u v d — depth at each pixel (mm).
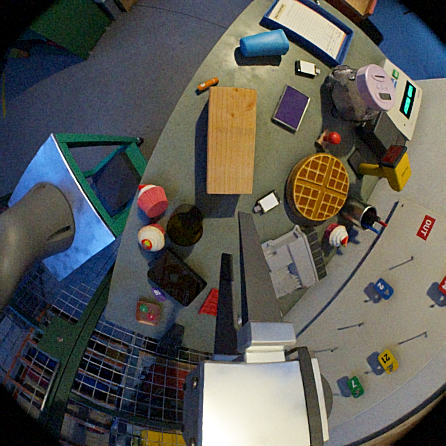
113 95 1019
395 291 315
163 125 1159
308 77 369
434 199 285
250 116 319
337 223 529
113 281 520
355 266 478
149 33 861
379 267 388
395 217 389
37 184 374
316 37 314
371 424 154
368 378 250
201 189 451
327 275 567
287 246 489
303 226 517
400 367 198
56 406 197
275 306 89
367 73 229
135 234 473
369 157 461
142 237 420
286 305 629
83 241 476
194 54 986
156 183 433
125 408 396
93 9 470
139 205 395
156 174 425
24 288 1073
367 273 417
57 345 394
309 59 349
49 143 357
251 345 65
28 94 795
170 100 1100
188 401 67
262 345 66
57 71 807
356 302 408
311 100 393
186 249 504
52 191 388
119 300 550
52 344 382
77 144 488
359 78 251
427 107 306
